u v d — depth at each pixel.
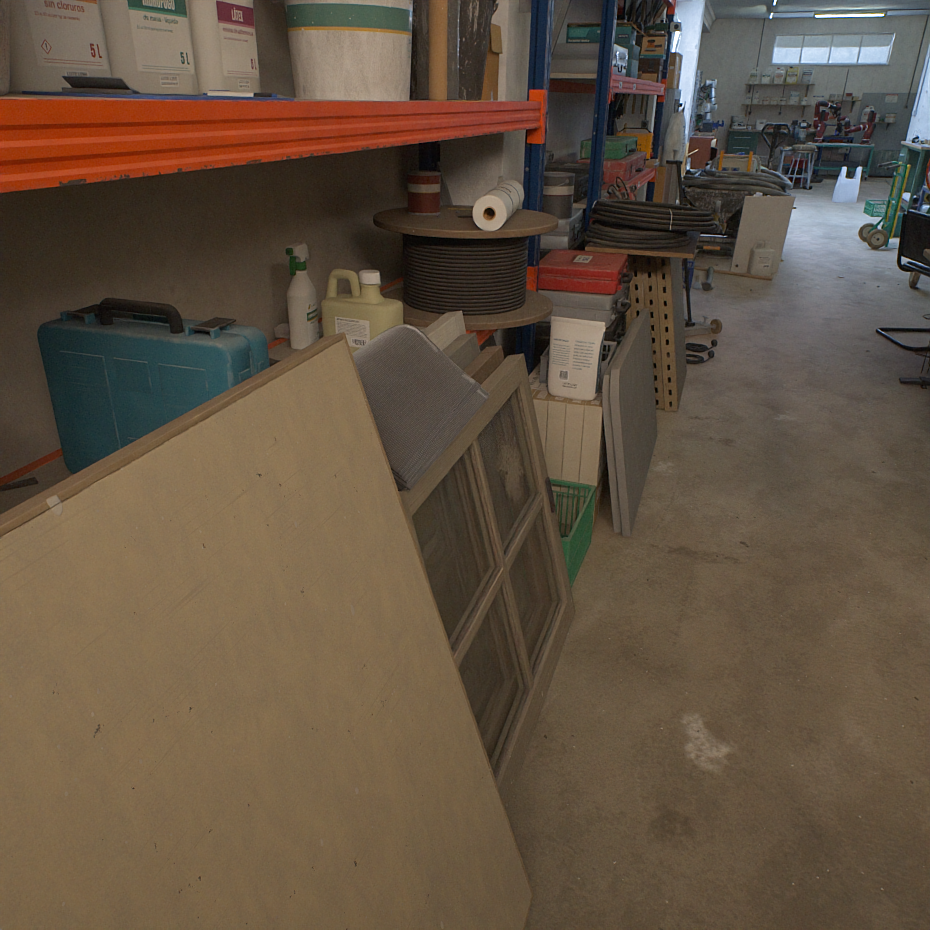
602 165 4.065
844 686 2.116
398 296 2.517
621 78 4.260
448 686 1.325
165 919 0.732
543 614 2.269
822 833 1.692
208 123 1.036
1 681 0.620
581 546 2.591
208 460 0.868
